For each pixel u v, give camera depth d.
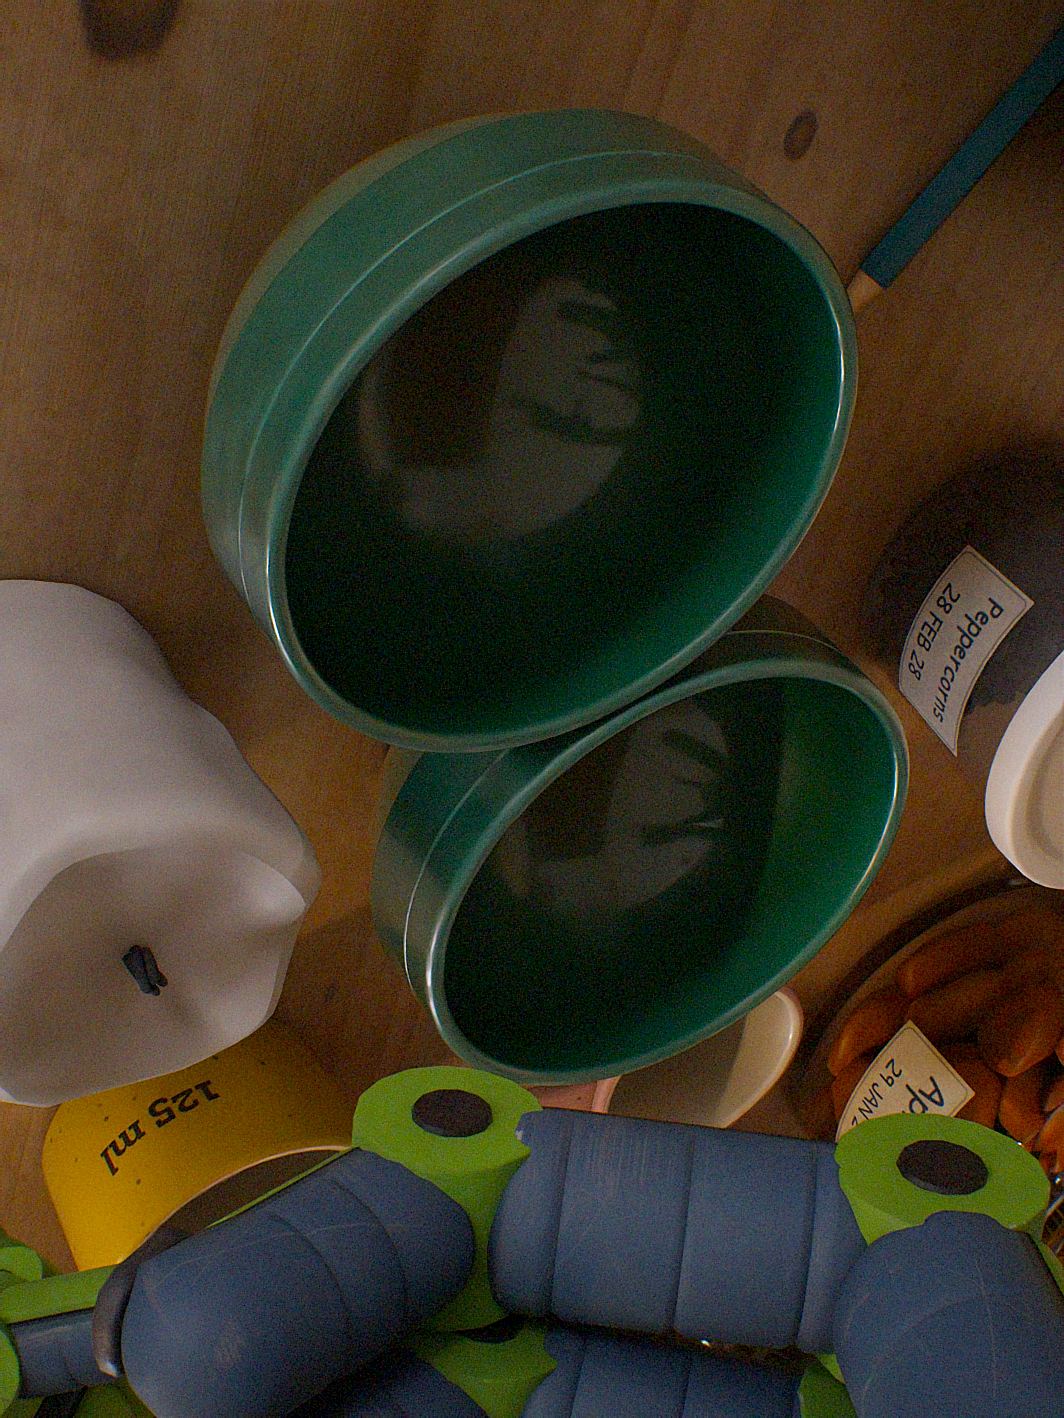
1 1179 0.558
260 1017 0.451
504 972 0.536
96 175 0.406
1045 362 0.562
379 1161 0.175
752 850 0.550
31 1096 0.429
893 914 0.681
